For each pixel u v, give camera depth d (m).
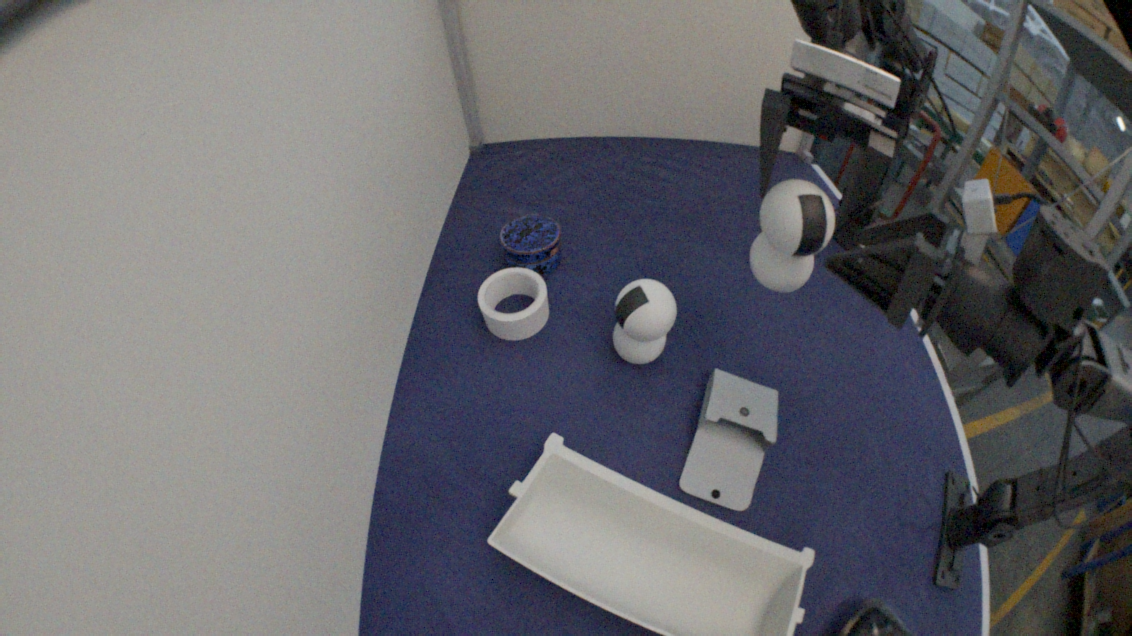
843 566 0.302
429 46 0.536
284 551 0.238
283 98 0.233
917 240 0.160
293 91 0.243
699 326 0.518
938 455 0.343
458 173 0.777
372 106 0.392
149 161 0.116
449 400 0.483
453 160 0.738
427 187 0.607
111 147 0.083
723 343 0.499
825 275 0.558
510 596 0.341
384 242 0.468
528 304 0.564
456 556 0.369
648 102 0.769
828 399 0.431
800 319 0.510
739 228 0.635
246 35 0.161
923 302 0.204
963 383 1.066
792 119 0.263
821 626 0.266
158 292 0.143
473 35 0.633
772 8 0.498
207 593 0.140
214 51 0.137
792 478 0.380
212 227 0.186
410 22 0.443
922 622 0.214
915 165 0.759
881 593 0.265
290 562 0.241
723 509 0.374
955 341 0.719
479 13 0.587
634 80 0.723
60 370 0.066
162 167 0.129
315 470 0.307
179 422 0.157
